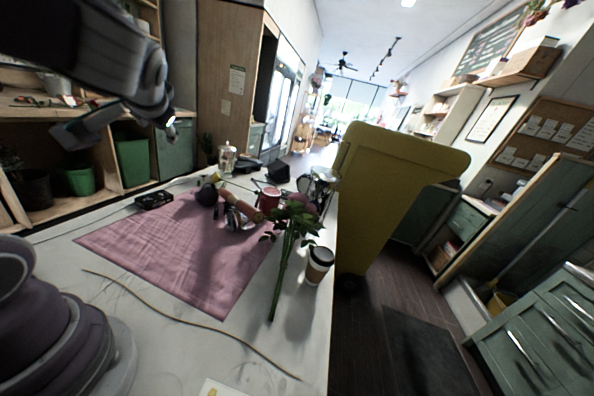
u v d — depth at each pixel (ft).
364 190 3.981
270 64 8.612
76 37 0.331
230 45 7.167
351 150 3.693
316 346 1.243
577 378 2.836
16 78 4.578
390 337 4.371
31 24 0.296
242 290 1.463
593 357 2.747
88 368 0.683
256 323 1.279
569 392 2.848
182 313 1.224
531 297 3.653
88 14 0.326
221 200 2.513
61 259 1.340
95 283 1.256
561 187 4.312
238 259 1.717
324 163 17.518
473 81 7.110
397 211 4.008
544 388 3.119
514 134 5.270
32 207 4.545
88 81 0.372
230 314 1.289
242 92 7.757
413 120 10.390
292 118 14.991
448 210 6.593
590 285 2.988
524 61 4.897
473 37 8.748
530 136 5.199
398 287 5.852
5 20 0.280
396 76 20.841
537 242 4.899
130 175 6.189
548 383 3.079
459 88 7.337
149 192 2.286
